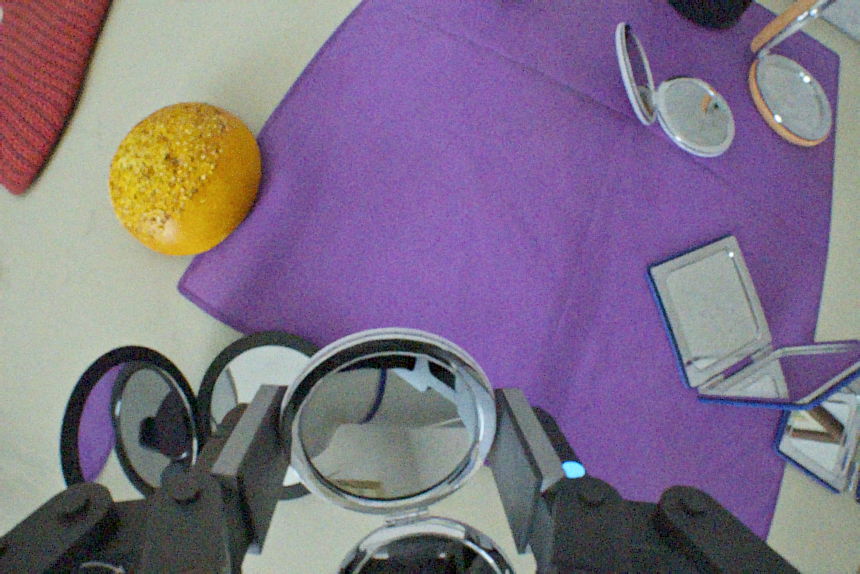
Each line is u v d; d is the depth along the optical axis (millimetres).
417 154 189
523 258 181
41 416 154
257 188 170
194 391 162
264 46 200
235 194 158
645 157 197
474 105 197
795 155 208
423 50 202
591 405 170
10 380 156
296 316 171
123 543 51
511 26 211
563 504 62
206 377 158
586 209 187
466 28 207
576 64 207
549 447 79
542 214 186
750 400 133
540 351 166
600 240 185
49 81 181
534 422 88
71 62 186
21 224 172
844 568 158
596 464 165
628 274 183
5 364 157
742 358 173
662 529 58
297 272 174
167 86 193
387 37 203
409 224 182
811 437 169
